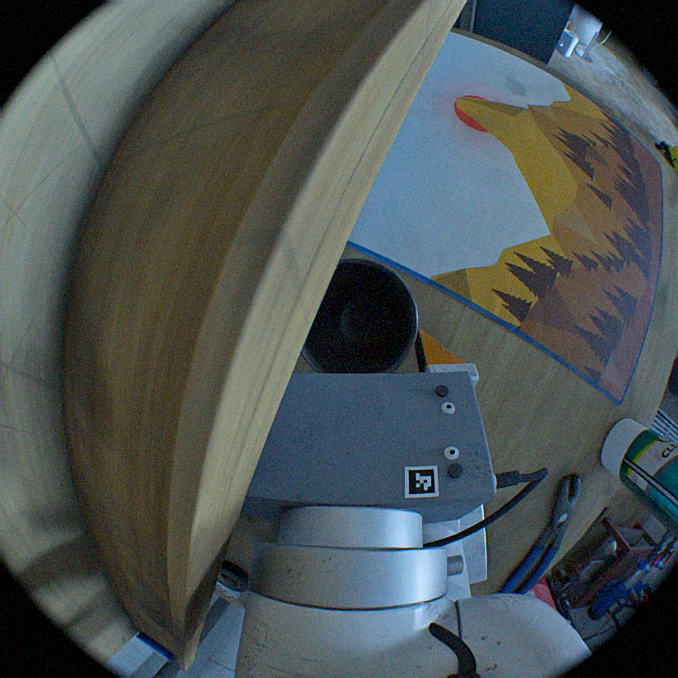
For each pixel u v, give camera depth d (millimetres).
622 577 430
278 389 61
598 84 636
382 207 223
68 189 50
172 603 53
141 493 65
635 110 565
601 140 158
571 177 178
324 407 118
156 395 58
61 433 75
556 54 683
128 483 66
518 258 201
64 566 61
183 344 55
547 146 180
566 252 189
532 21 374
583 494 193
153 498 64
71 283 67
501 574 216
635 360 174
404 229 220
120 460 66
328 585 56
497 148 194
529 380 207
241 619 552
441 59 191
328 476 95
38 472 59
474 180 203
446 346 221
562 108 166
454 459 95
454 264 214
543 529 205
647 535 580
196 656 300
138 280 57
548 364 202
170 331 56
